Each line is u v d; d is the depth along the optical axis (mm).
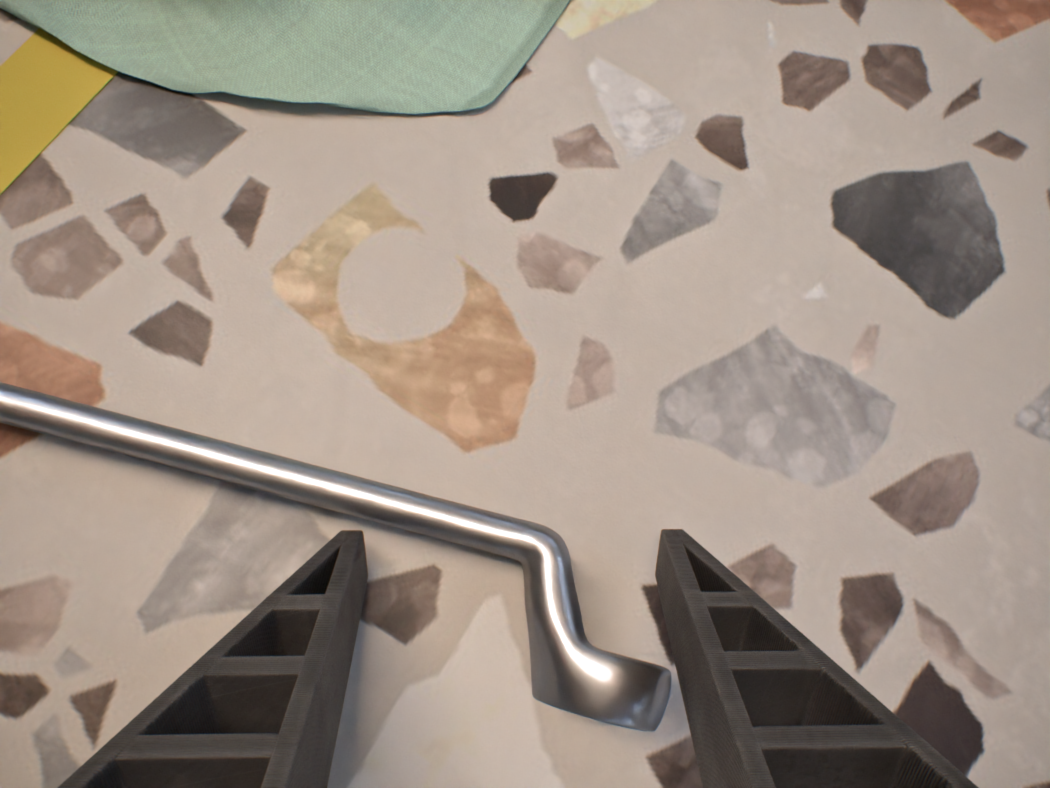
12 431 156
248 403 161
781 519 164
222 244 170
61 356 160
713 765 110
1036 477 172
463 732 148
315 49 180
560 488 162
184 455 139
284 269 170
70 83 177
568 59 191
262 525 155
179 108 178
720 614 127
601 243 178
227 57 178
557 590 134
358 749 145
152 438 139
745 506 164
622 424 167
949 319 180
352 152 179
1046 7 208
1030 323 182
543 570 136
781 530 164
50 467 154
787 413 171
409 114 183
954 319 181
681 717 152
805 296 179
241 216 172
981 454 172
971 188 191
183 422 159
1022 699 159
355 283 170
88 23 177
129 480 155
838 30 200
